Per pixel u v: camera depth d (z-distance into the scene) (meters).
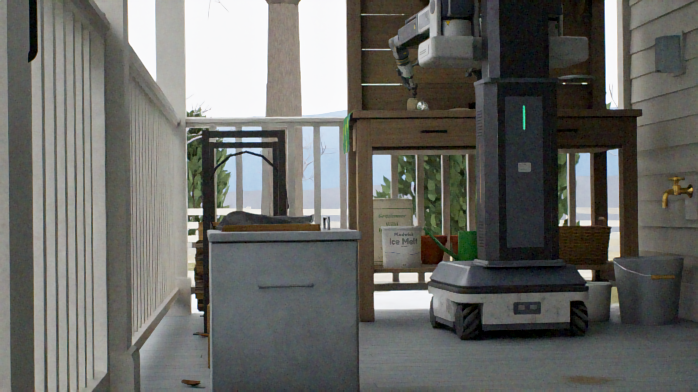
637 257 5.135
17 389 1.379
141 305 3.757
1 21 1.341
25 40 1.456
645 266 4.874
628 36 5.811
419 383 3.340
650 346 4.153
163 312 4.463
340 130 5.721
